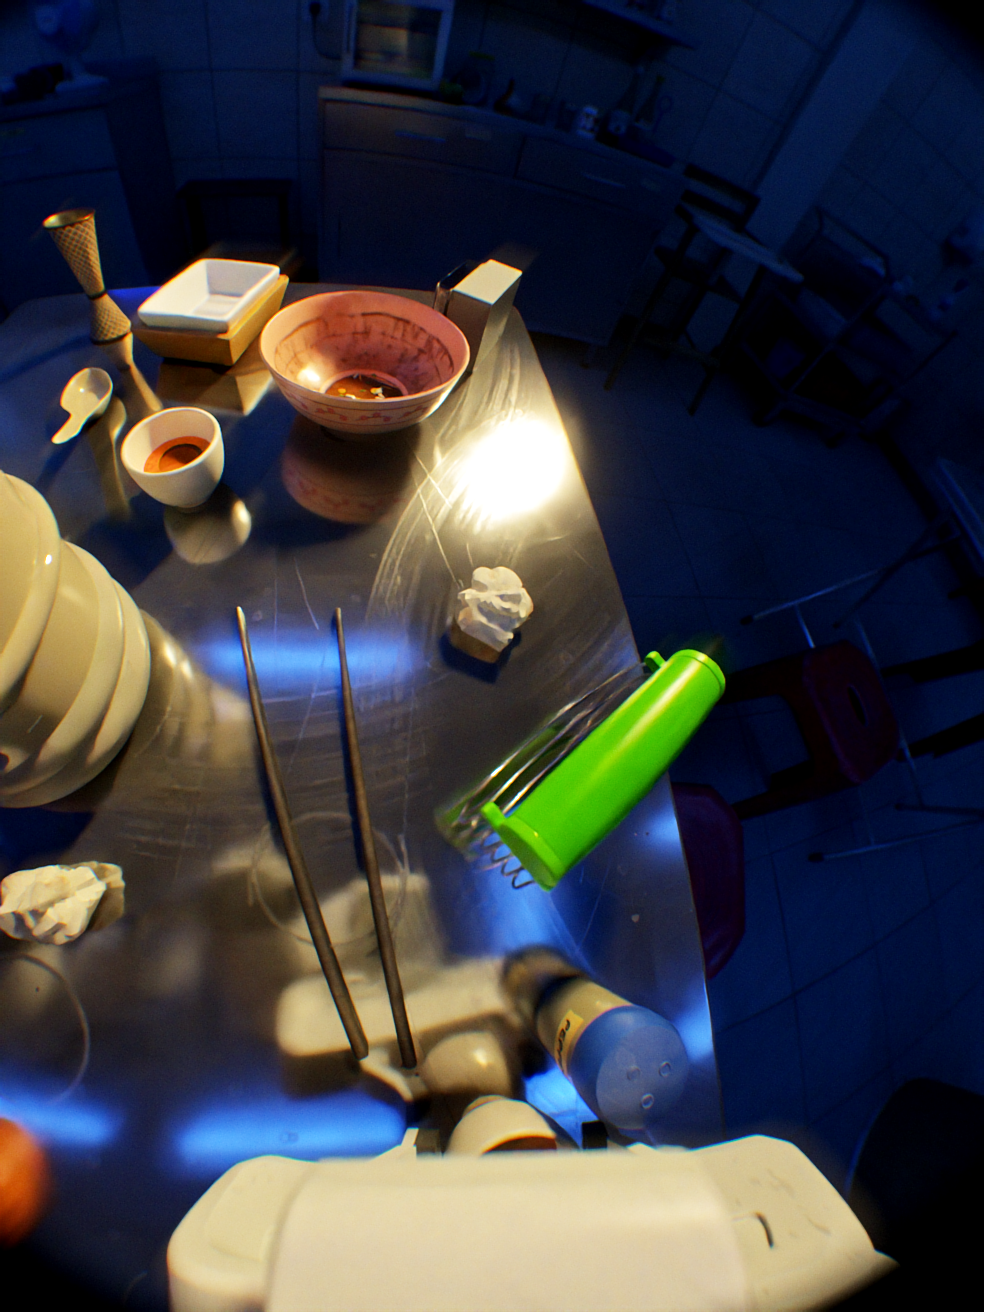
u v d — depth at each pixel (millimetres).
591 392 1700
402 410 264
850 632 1427
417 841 205
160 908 165
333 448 305
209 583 241
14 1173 87
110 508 248
